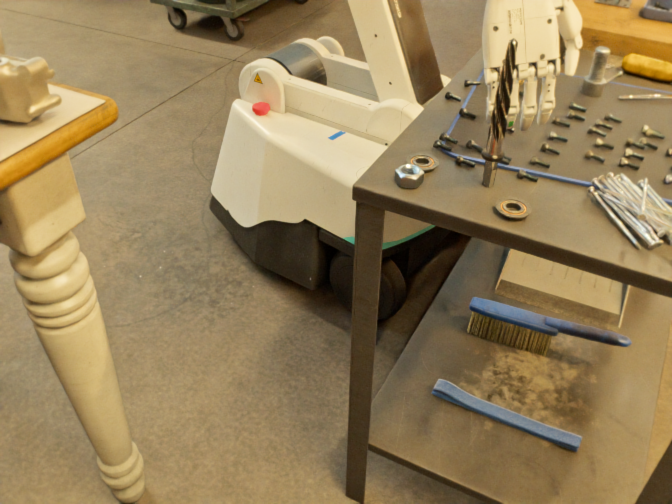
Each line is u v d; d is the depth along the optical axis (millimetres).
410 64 1290
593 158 760
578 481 964
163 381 1338
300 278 1479
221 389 1323
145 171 1979
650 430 1035
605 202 700
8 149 584
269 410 1283
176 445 1217
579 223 670
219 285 1573
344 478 1166
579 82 935
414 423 1046
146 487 1147
